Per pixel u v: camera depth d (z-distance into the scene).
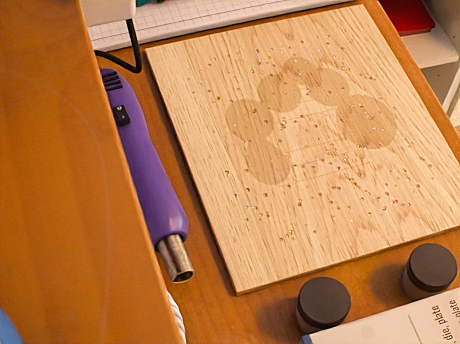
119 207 0.222
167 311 0.205
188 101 0.792
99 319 0.202
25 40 0.255
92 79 0.247
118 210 0.221
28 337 0.198
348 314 0.682
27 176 0.226
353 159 0.765
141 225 0.219
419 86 0.836
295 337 0.667
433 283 0.661
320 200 0.736
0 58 0.250
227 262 0.694
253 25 0.870
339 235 0.716
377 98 0.810
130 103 0.724
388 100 0.810
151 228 0.657
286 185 0.743
